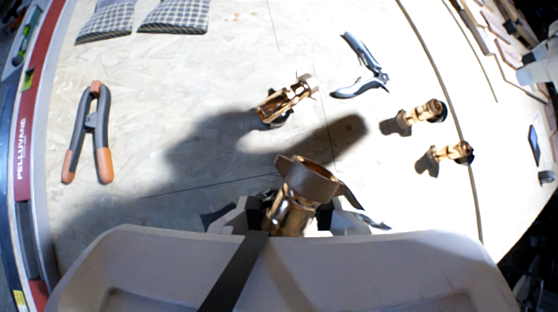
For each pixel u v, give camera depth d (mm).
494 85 459
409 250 81
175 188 265
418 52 410
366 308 60
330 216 127
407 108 369
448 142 384
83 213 227
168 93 280
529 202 454
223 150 286
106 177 228
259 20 331
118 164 251
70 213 221
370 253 82
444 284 62
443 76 401
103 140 235
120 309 56
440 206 354
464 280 62
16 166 179
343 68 349
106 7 251
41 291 163
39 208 192
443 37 438
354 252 83
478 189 376
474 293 55
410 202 338
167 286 66
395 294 63
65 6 224
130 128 261
